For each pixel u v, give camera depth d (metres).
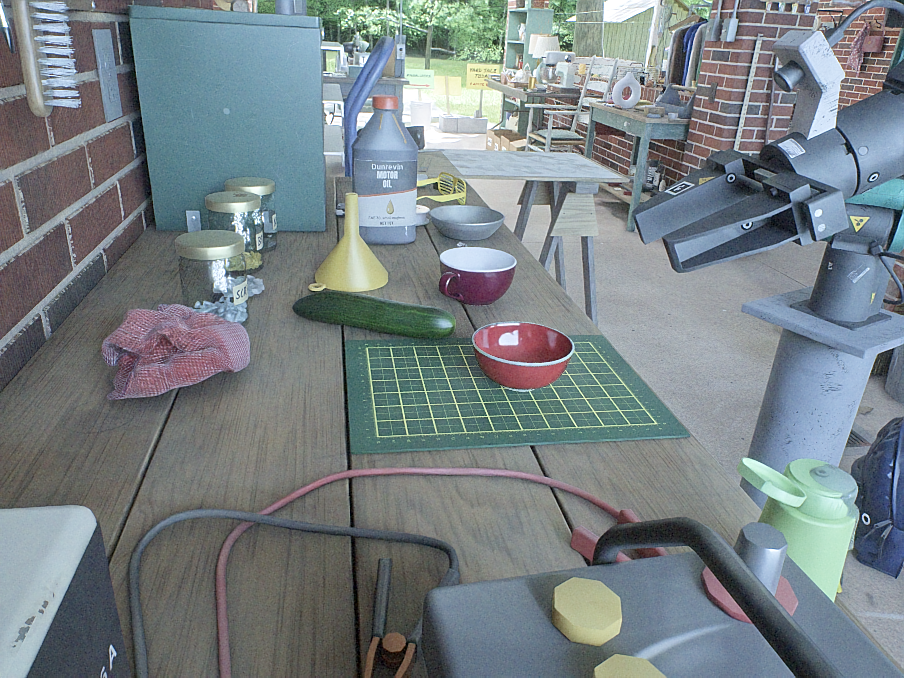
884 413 2.520
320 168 1.105
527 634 0.203
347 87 5.900
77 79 0.837
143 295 0.847
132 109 1.056
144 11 0.973
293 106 1.059
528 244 4.320
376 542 0.463
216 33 1.000
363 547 0.458
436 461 0.554
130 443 0.554
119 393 0.615
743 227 0.450
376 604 0.390
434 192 1.481
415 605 0.414
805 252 4.502
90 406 0.602
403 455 0.559
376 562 0.445
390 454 0.559
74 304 0.801
